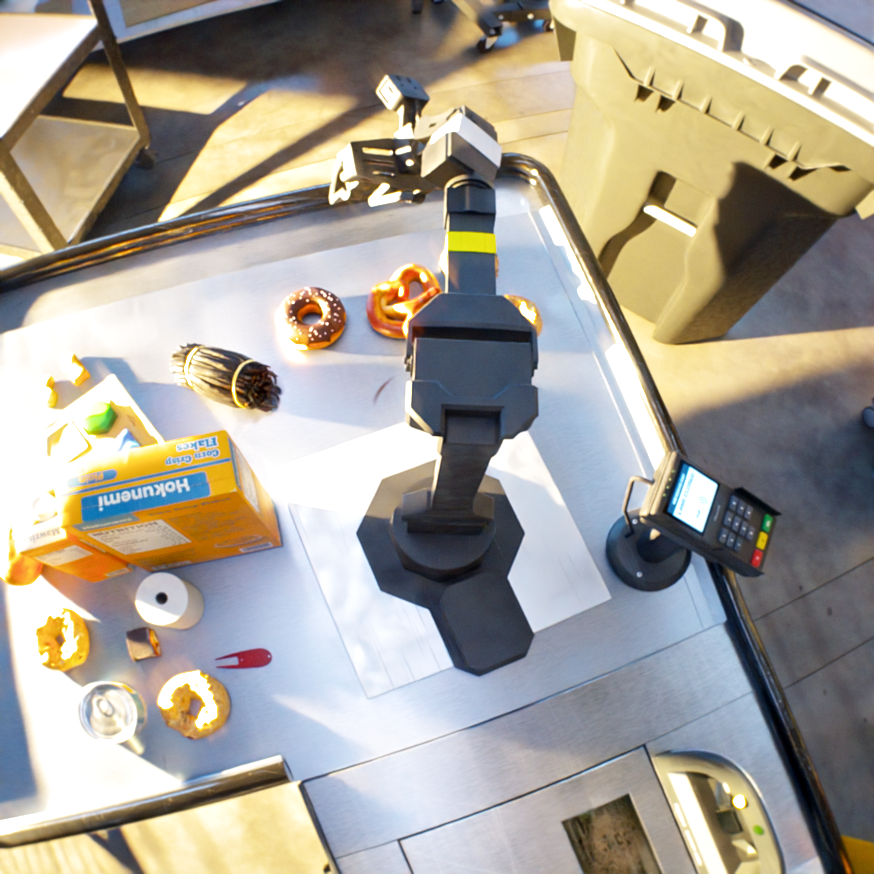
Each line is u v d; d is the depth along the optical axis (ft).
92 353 3.387
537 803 2.674
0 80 4.980
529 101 7.979
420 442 3.240
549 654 2.954
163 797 2.530
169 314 3.491
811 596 5.865
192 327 3.468
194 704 2.785
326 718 2.802
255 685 2.837
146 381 3.343
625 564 3.053
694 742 2.789
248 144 7.510
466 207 2.044
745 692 2.880
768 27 3.328
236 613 2.951
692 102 3.918
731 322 6.430
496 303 1.871
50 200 6.355
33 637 2.749
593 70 4.311
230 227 3.721
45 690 2.747
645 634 3.002
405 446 3.229
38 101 4.917
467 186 2.088
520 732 2.790
